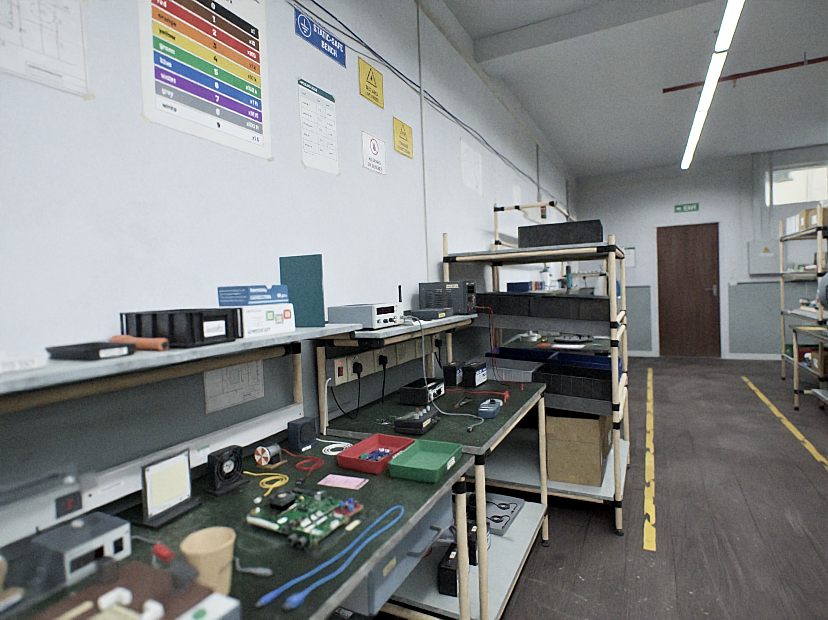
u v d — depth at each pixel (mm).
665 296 7186
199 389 1230
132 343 855
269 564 804
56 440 933
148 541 886
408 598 1535
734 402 4479
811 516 2334
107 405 1022
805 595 1765
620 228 7422
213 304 1275
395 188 2207
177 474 1016
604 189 7500
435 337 2321
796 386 4130
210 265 1269
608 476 2472
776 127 5438
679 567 1966
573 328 2344
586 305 2330
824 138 5965
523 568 2002
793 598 1752
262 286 1171
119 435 1043
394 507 989
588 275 5879
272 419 1356
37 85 917
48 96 933
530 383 2171
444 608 1480
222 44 1318
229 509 1016
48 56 933
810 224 4405
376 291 2035
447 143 2793
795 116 5081
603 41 3008
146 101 1114
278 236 1504
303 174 1619
